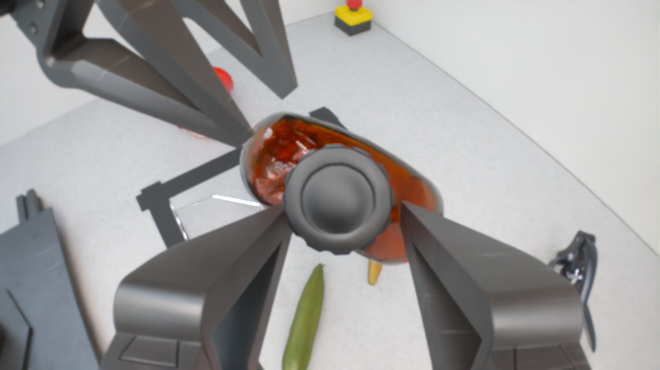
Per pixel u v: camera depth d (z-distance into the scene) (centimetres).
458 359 9.9
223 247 9.6
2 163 69.7
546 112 72.3
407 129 78.3
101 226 62.0
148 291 7.3
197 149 73.2
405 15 92.8
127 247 59.9
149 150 72.7
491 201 68.1
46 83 71.8
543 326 6.8
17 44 62.3
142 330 7.2
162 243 60.8
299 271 59.0
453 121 80.4
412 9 89.9
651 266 60.2
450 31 83.6
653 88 51.6
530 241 63.3
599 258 61.3
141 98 12.3
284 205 11.5
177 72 11.2
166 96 12.4
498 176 71.8
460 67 86.2
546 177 72.1
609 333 52.9
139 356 6.8
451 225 11.2
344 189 11.1
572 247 52.9
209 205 65.6
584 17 56.6
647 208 60.6
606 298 56.7
